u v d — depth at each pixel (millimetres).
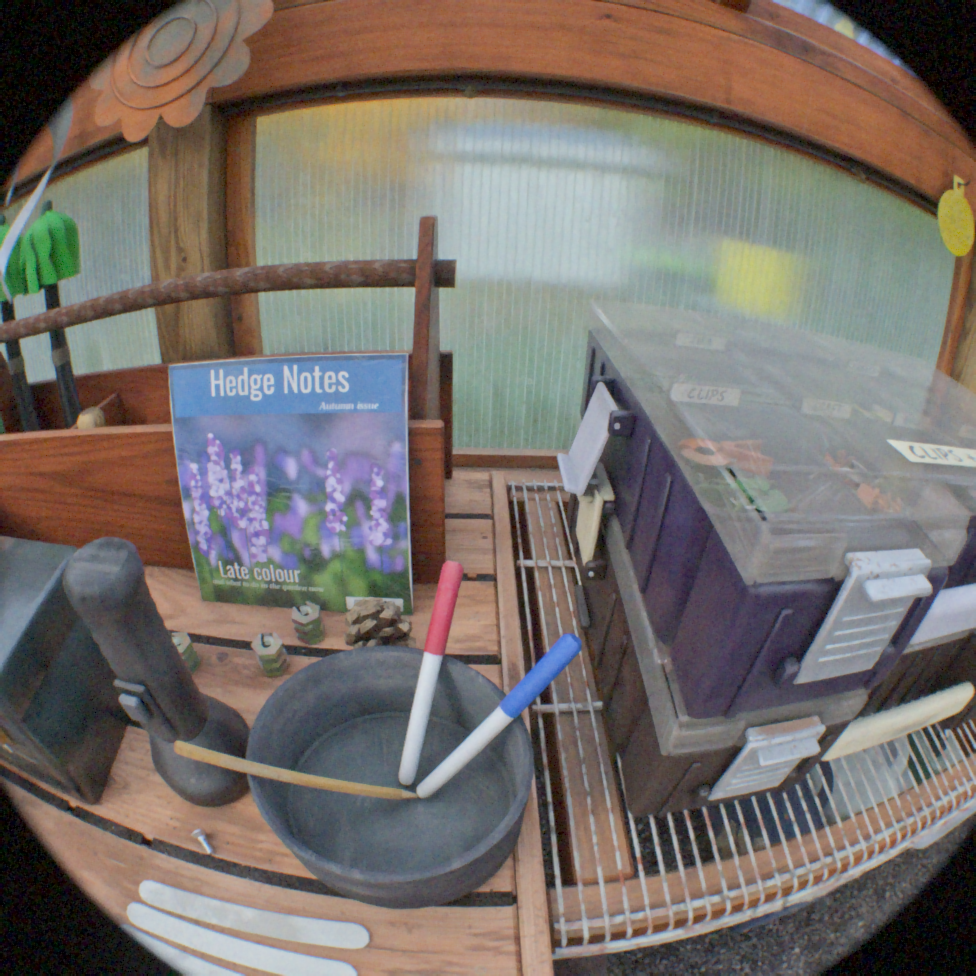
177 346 525
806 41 347
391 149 492
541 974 180
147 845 214
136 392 524
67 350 447
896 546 191
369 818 257
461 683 293
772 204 529
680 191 527
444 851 243
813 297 593
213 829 234
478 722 303
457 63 390
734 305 602
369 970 175
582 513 399
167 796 245
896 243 540
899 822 233
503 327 613
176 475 387
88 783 214
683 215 543
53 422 529
